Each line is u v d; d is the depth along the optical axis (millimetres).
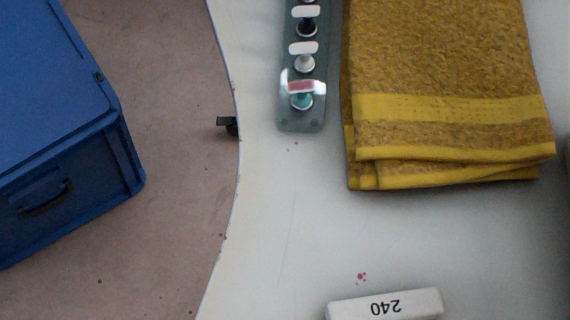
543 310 560
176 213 1395
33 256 1438
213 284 626
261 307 611
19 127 1158
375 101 600
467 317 572
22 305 1415
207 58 1472
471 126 579
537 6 628
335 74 654
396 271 594
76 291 1397
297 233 622
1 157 1150
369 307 566
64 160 1192
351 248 608
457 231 592
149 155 1441
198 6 1511
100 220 1427
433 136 582
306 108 632
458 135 578
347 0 649
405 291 565
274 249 623
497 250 580
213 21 698
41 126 1149
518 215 584
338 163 630
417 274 590
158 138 1447
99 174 1298
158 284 1364
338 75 653
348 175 623
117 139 1218
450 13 612
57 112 1150
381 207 611
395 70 605
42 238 1427
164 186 1416
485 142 570
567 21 618
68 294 1399
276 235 626
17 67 1191
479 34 600
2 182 1137
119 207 1425
